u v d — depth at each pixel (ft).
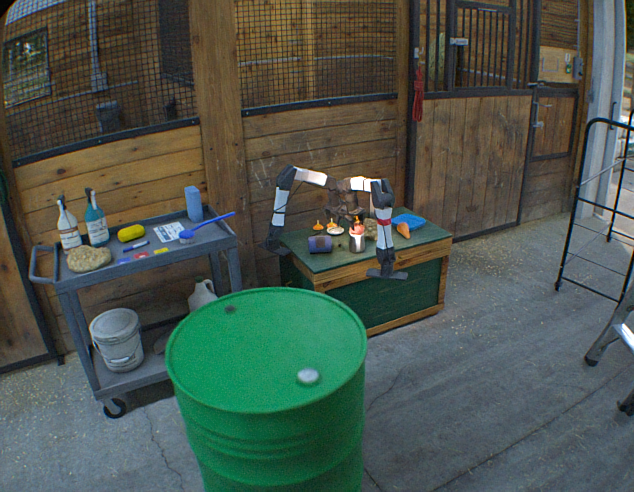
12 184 7.123
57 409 7.713
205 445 4.367
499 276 11.400
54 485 6.274
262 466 4.242
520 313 10.070
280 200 8.283
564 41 11.730
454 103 10.588
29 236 7.762
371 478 6.657
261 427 3.969
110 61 16.677
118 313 7.813
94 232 7.091
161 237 7.405
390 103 10.139
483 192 12.336
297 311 5.123
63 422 7.454
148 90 15.681
